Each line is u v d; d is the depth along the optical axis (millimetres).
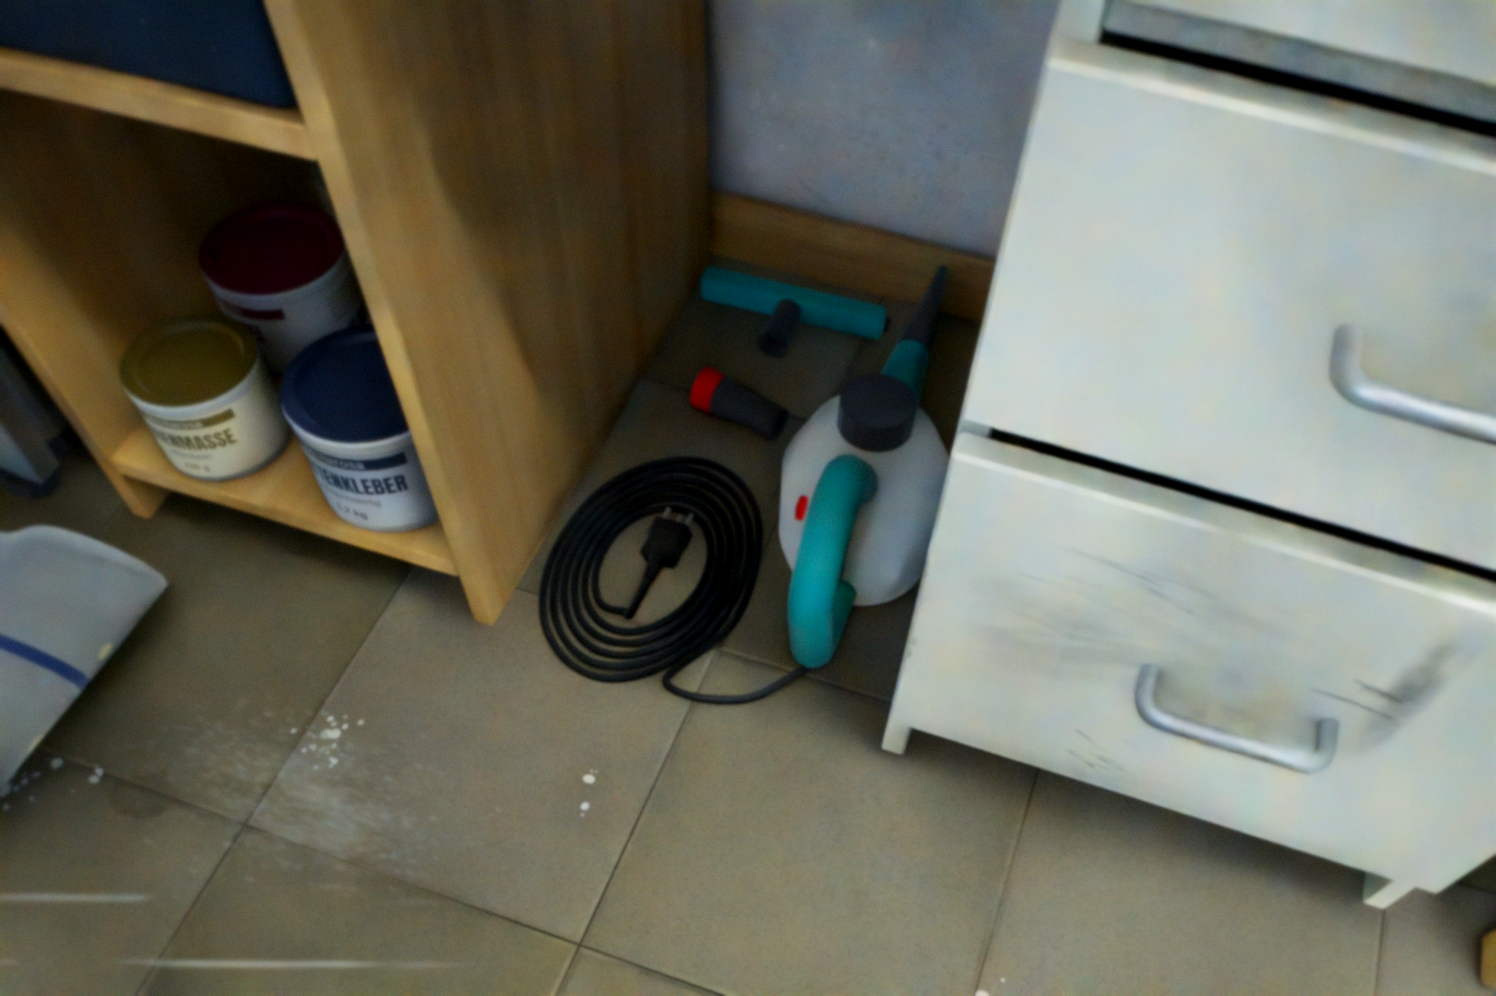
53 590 715
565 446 825
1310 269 366
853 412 709
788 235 962
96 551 729
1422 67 306
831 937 702
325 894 706
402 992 678
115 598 724
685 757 760
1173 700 583
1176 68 339
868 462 724
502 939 695
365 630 802
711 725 772
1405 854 628
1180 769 634
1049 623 566
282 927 695
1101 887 723
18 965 678
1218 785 634
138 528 841
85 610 715
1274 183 347
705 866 722
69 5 470
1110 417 445
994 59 791
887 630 814
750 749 764
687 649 794
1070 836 740
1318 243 358
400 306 567
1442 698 513
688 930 702
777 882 719
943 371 943
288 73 470
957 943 702
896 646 807
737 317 967
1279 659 530
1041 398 449
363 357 722
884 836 736
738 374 934
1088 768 665
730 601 815
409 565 830
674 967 690
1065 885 723
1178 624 533
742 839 732
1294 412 414
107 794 735
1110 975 695
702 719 774
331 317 797
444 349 621
